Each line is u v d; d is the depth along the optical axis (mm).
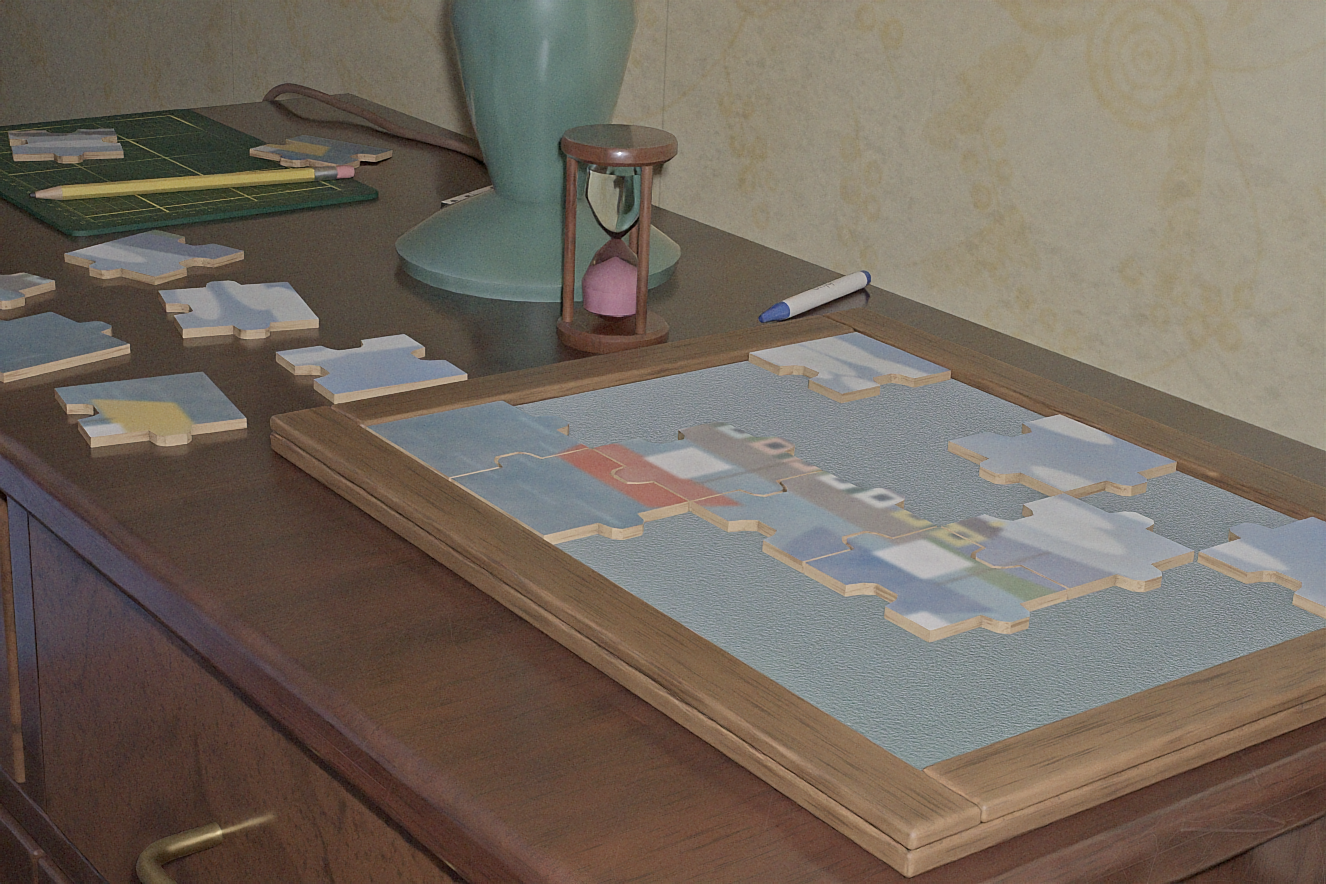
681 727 614
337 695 625
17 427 817
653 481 757
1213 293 928
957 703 615
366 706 618
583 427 816
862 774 564
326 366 886
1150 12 927
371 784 607
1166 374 956
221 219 1111
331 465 765
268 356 908
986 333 980
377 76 1460
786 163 1137
